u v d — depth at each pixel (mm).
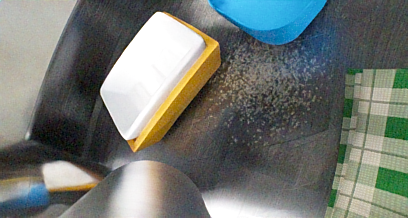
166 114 193
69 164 136
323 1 142
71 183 122
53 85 246
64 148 277
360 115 129
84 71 282
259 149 174
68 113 274
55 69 243
